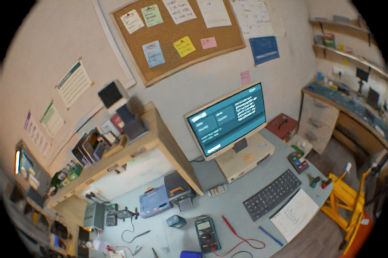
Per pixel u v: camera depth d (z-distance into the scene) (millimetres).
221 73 545
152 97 499
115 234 445
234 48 479
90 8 163
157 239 402
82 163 296
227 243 315
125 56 368
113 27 277
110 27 271
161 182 692
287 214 289
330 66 581
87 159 292
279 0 325
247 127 535
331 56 489
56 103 299
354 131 476
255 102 487
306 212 243
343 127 676
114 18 248
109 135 295
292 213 280
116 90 253
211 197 511
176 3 298
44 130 298
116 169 293
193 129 466
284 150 519
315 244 278
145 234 434
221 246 312
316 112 764
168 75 474
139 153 286
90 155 294
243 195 456
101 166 291
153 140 283
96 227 430
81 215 486
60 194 270
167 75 461
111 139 304
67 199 442
